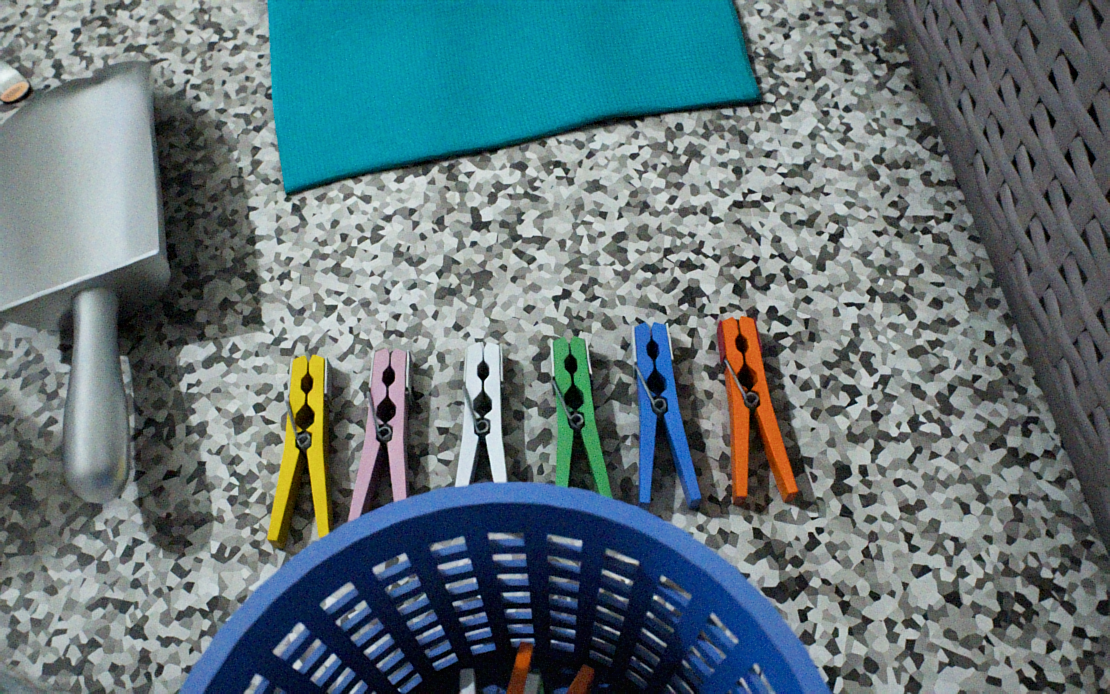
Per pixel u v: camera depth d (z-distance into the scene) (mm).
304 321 411
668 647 282
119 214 433
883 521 366
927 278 413
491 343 393
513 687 276
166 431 390
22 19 494
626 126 454
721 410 388
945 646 345
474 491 239
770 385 393
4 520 375
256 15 492
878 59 468
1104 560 358
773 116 454
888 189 434
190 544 369
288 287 419
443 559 262
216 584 362
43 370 404
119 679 348
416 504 238
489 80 462
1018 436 380
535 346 403
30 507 377
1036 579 355
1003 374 392
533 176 442
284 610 235
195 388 399
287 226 433
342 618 355
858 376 393
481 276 419
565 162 445
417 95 456
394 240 429
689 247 423
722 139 449
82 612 359
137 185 432
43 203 433
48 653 352
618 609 282
